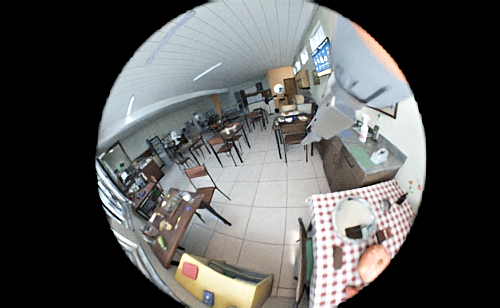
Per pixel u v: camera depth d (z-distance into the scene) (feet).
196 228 4.169
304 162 6.387
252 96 24.525
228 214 4.684
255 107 25.122
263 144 9.910
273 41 5.075
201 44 3.155
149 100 5.745
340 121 0.339
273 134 11.299
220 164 8.945
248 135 13.122
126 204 2.672
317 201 1.827
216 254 2.988
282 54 8.311
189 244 3.365
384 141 1.683
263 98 24.382
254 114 11.843
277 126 5.924
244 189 5.882
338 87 0.270
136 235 1.282
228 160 9.181
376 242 0.664
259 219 4.150
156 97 6.368
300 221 1.401
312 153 6.512
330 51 0.175
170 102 9.454
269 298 1.234
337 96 0.301
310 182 5.021
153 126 13.582
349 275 0.520
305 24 2.577
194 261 1.285
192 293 0.607
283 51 7.414
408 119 0.671
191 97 12.964
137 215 3.139
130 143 8.902
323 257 0.960
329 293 0.424
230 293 0.758
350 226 1.155
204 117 29.082
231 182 6.659
